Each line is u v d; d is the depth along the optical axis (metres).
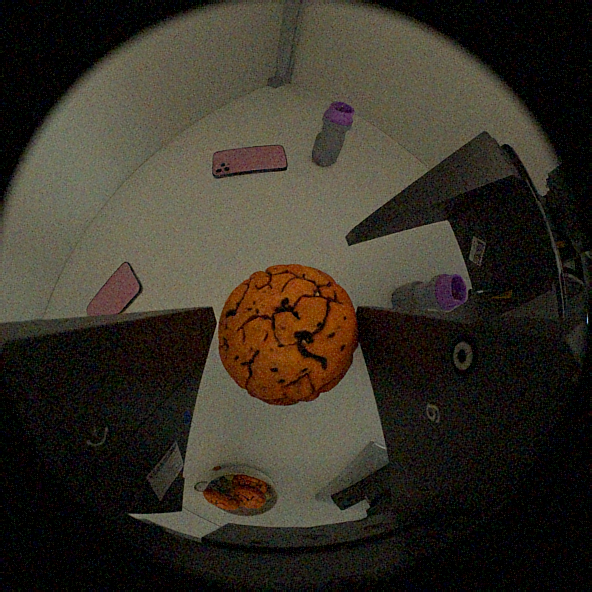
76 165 0.202
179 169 0.384
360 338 0.091
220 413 0.331
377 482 0.296
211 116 0.417
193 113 0.375
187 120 0.381
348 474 0.322
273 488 0.262
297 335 0.082
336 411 0.356
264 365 0.079
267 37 0.253
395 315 0.060
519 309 0.050
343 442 0.347
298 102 0.457
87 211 0.310
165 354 0.051
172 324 0.057
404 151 0.474
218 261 0.368
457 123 0.281
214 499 0.213
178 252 0.361
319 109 0.460
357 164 0.437
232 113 0.424
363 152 0.447
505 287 0.081
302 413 0.348
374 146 0.458
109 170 0.297
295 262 0.384
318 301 0.084
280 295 0.088
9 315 0.150
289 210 0.397
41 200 0.162
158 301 0.345
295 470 0.328
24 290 0.195
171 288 0.351
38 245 0.204
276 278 0.094
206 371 0.340
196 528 0.226
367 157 0.446
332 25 0.194
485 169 0.051
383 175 0.443
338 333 0.081
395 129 0.441
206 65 0.254
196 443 0.315
